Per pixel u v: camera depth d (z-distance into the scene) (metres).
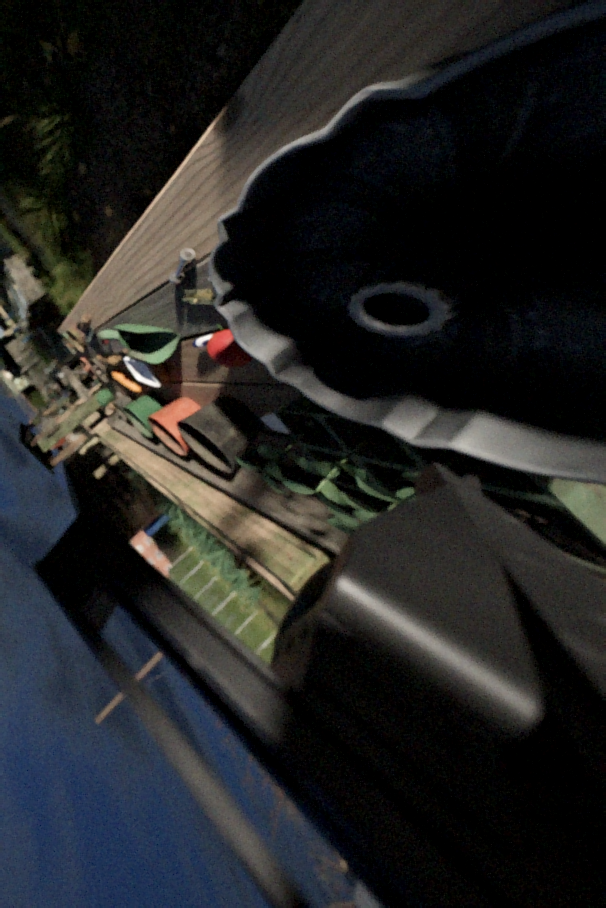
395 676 0.051
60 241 2.622
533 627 0.054
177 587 0.069
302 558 0.480
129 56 1.081
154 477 0.931
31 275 3.779
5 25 1.479
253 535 0.563
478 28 0.158
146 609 0.067
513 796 0.052
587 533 0.225
